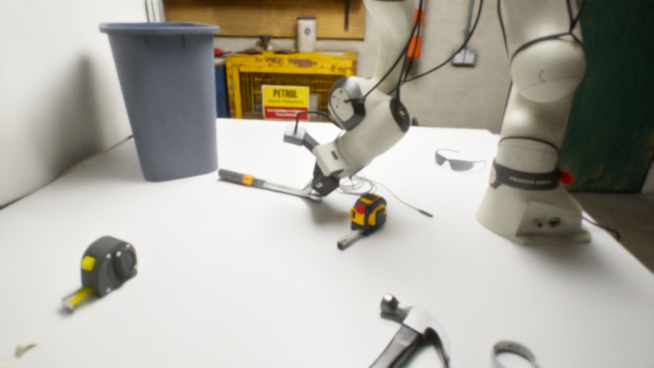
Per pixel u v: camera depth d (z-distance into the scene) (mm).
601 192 2698
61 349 506
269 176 1039
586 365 496
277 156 1181
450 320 564
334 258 701
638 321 568
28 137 913
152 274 650
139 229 781
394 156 1197
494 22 2382
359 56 2533
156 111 912
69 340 519
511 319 568
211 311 573
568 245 752
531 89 620
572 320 568
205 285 627
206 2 2445
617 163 2603
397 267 679
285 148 1250
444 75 2536
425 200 922
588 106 2446
